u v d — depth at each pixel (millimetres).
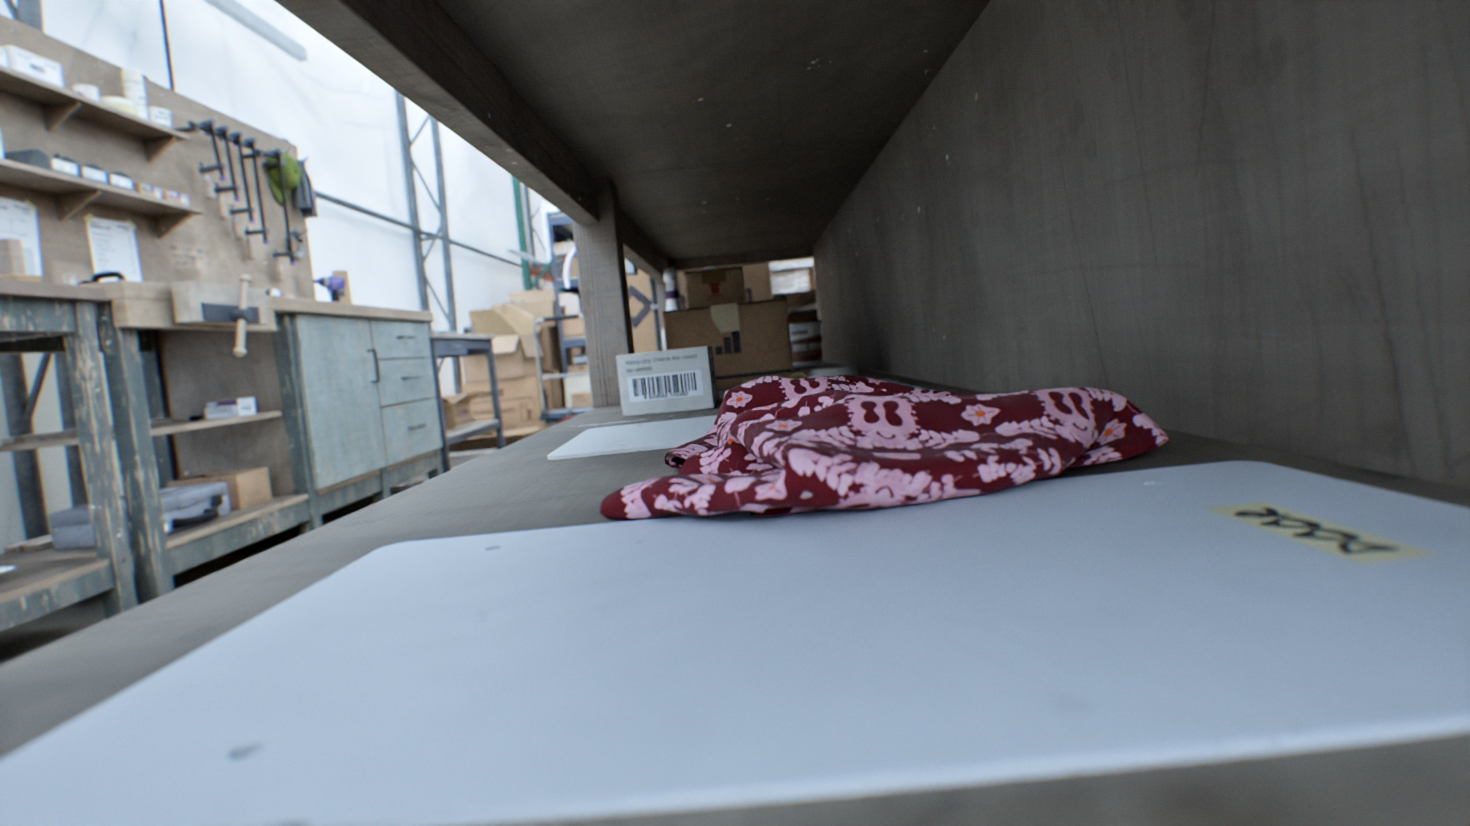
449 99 607
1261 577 199
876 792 129
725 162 1211
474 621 231
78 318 1910
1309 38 322
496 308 6510
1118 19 474
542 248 10749
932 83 901
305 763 152
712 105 917
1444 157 266
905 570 238
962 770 129
